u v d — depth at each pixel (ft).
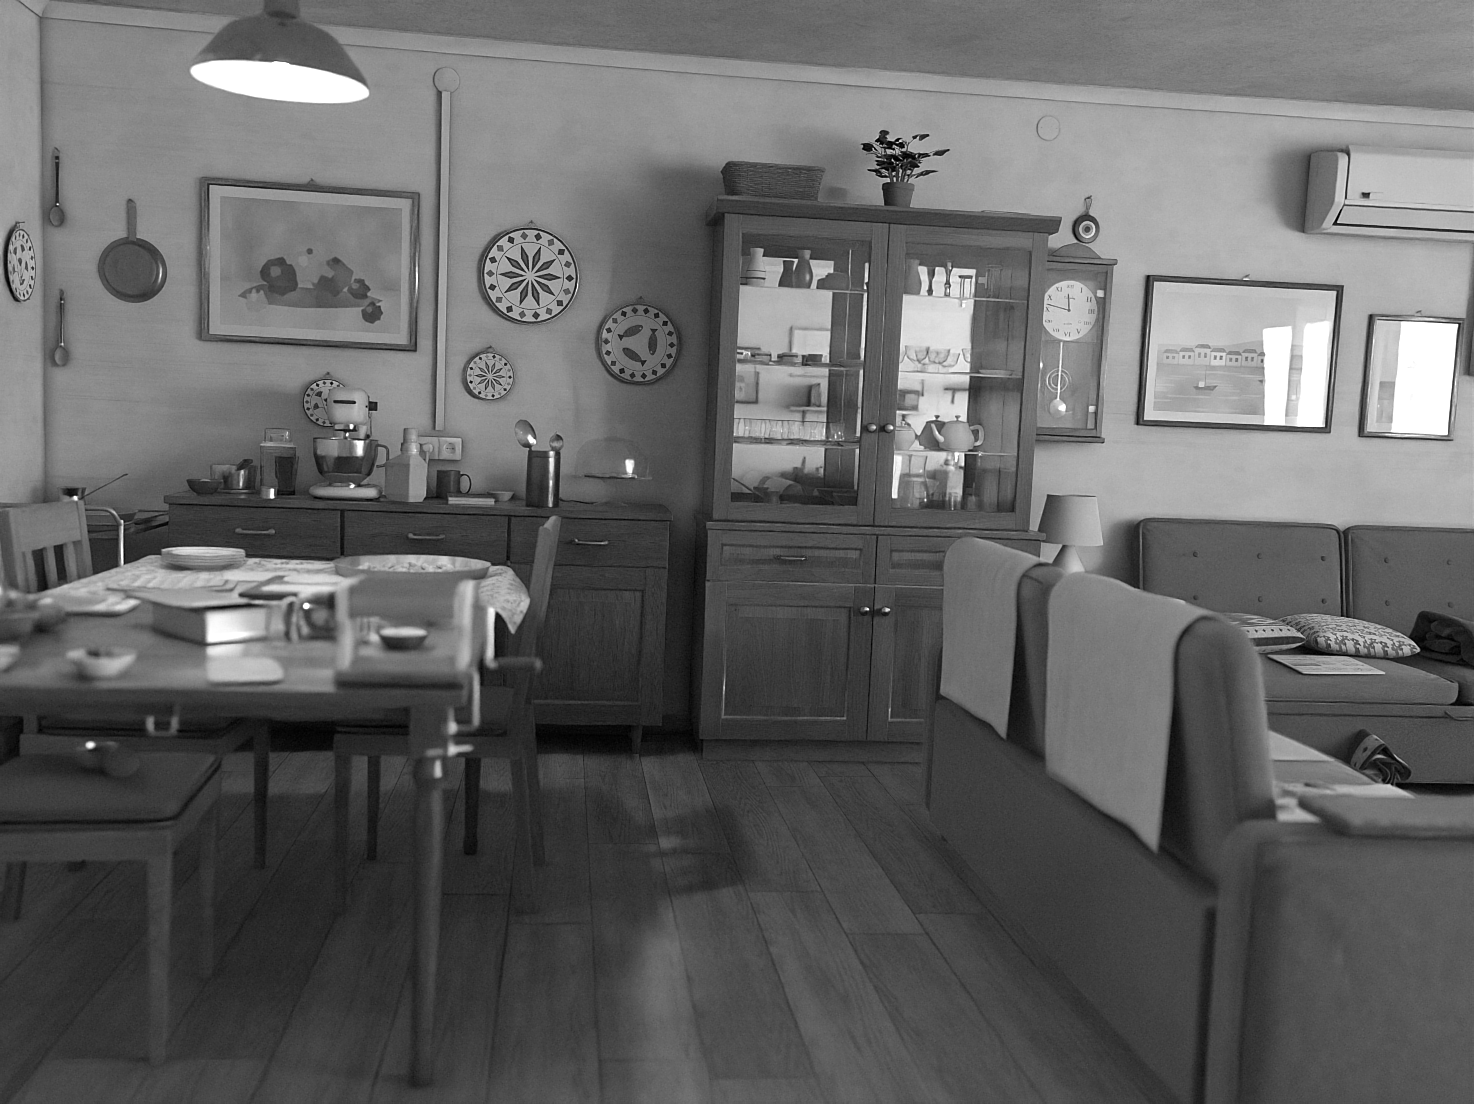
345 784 10.521
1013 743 11.131
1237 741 7.404
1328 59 15.281
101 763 8.730
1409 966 7.102
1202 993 7.494
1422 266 17.664
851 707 15.835
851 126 16.580
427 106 15.945
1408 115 17.363
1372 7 13.442
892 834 13.277
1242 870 7.061
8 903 10.235
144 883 11.125
